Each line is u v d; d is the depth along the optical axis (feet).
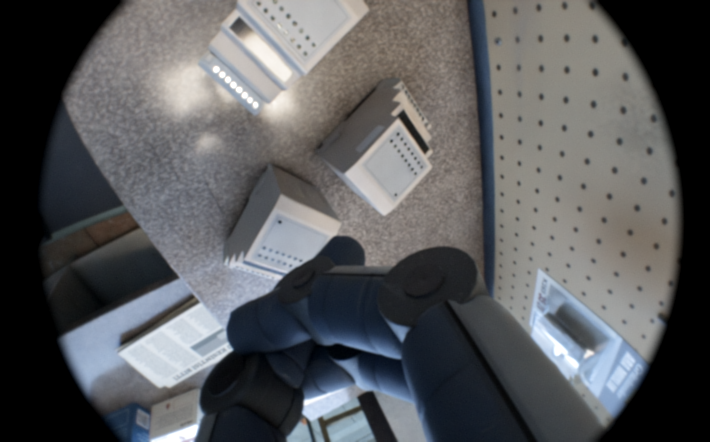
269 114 0.790
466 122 1.058
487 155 1.236
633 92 0.541
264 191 0.741
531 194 1.002
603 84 0.605
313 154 0.889
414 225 1.181
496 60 0.878
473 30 0.984
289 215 0.639
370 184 0.686
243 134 0.786
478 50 1.010
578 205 0.832
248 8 0.447
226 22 0.479
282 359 0.237
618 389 0.583
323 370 0.251
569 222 0.891
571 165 0.798
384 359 0.217
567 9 0.589
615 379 0.592
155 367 1.998
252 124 0.784
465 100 1.015
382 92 0.803
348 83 0.835
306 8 0.478
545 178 0.912
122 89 0.620
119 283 3.320
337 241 0.339
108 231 3.243
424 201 1.146
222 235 0.887
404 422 2.079
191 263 0.885
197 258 0.886
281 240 0.662
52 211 2.202
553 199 0.917
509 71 0.853
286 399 0.226
